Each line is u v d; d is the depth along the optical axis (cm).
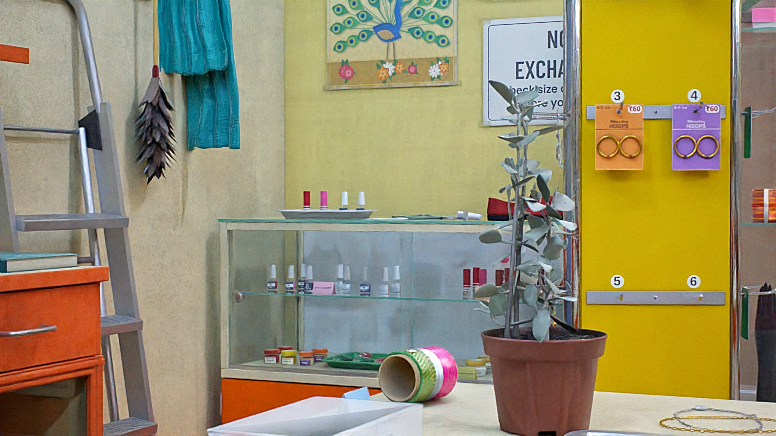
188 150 348.2
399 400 158.7
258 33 382.3
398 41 379.8
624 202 199.6
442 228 327.0
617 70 199.3
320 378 342.4
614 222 199.8
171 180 342.0
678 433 141.3
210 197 359.3
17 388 221.3
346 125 388.1
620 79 199.3
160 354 338.0
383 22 381.7
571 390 138.6
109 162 303.1
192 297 351.5
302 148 394.5
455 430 143.4
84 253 309.2
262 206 385.1
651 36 198.7
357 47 385.4
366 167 385.6
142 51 329.9
